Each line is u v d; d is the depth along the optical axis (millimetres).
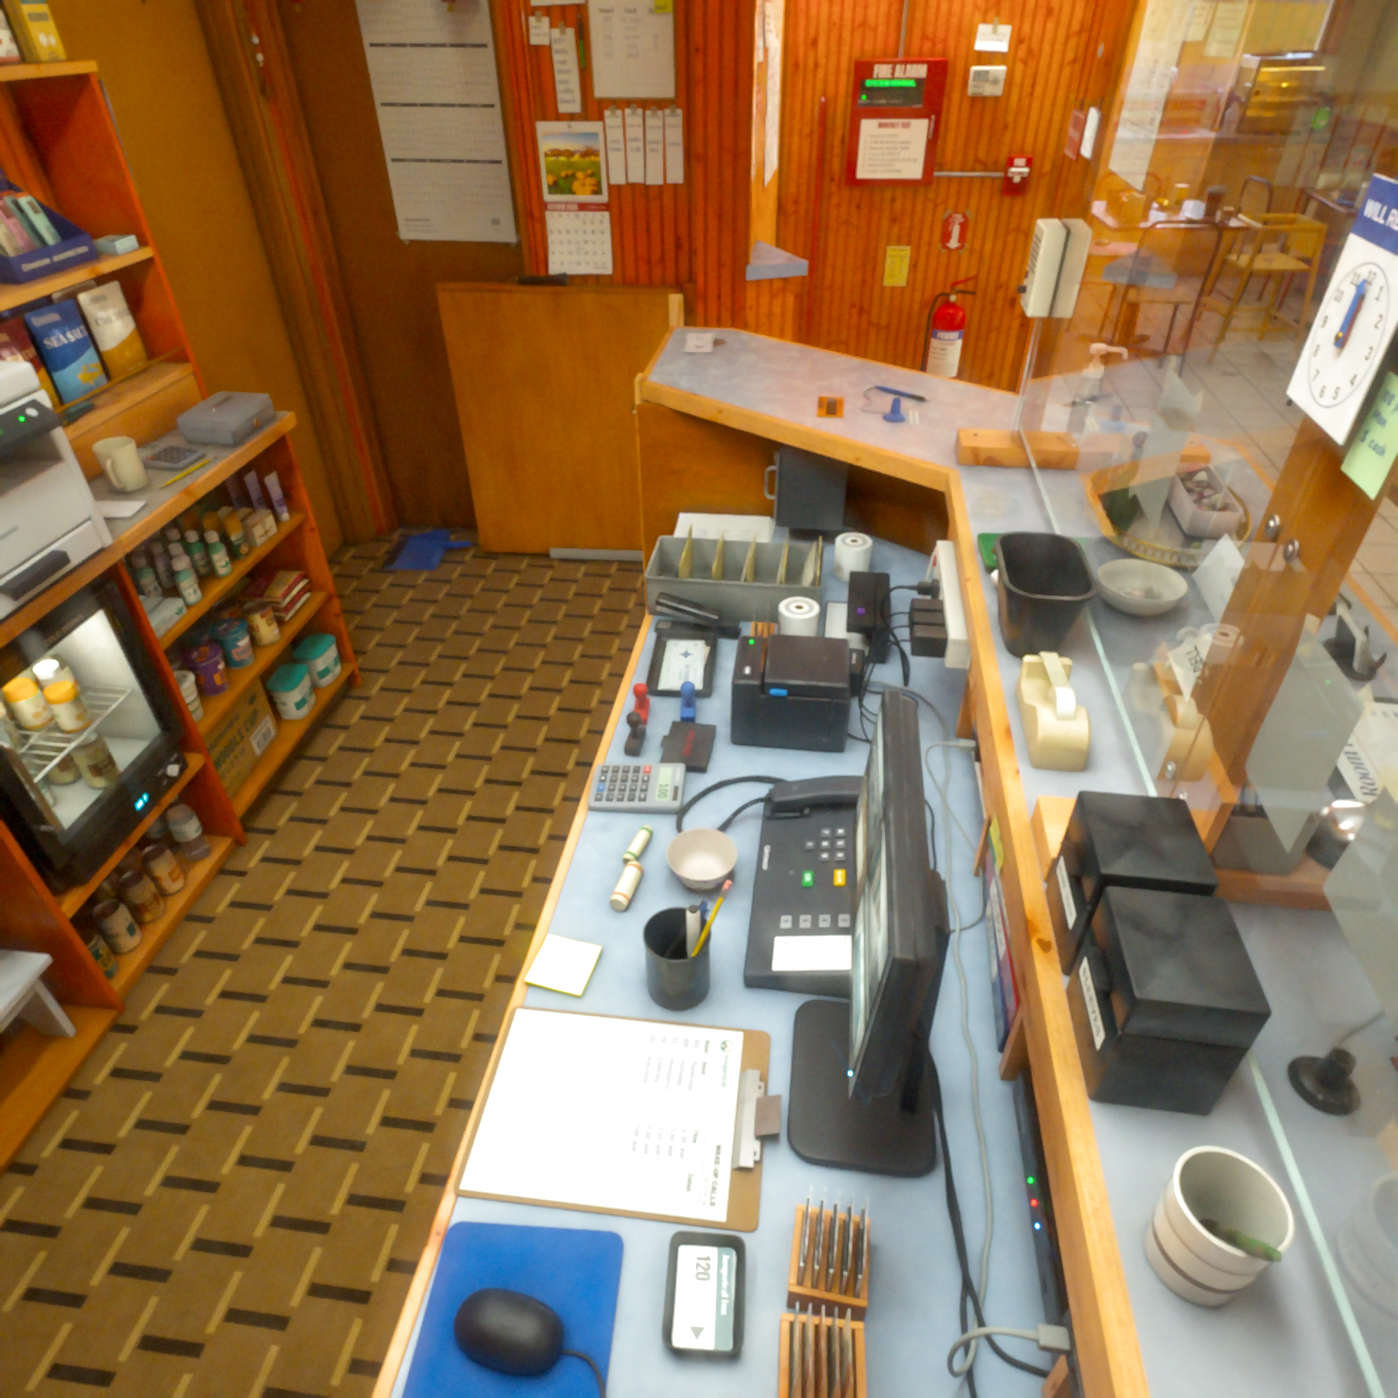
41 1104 1861
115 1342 1550
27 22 1889
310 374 3372
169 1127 1837
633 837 1368
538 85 2795
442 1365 843
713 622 1771
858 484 2100
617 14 2657
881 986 688
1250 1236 566
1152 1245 630
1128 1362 593
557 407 3289
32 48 1915
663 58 2704
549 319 3106
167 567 2252
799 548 1905
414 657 3126
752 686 1451
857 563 1924
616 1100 1040
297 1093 1889
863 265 4113
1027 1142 966
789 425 1873
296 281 3174
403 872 2359
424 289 3291
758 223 3219
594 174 2911
